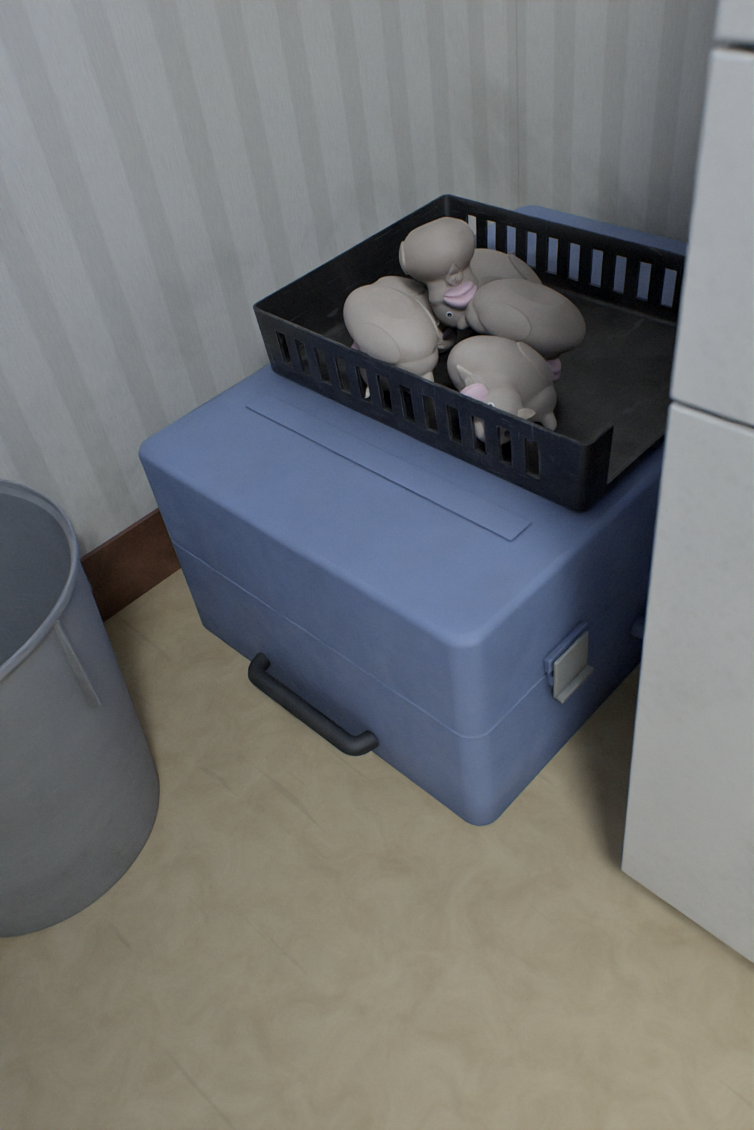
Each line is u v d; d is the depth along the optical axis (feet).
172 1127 2.012
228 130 2.726
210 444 2.541
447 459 2.378
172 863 2.454
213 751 2.695
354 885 2.352
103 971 2.270
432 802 2.494
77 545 2.045
